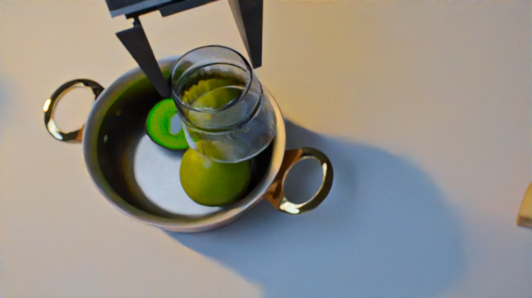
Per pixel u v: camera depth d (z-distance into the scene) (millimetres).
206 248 845
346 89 890
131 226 854
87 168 775
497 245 835
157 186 863
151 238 850
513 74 888
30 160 879
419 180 858
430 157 864
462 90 885
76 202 864
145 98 858
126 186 858
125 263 843
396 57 898
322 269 834
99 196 865
